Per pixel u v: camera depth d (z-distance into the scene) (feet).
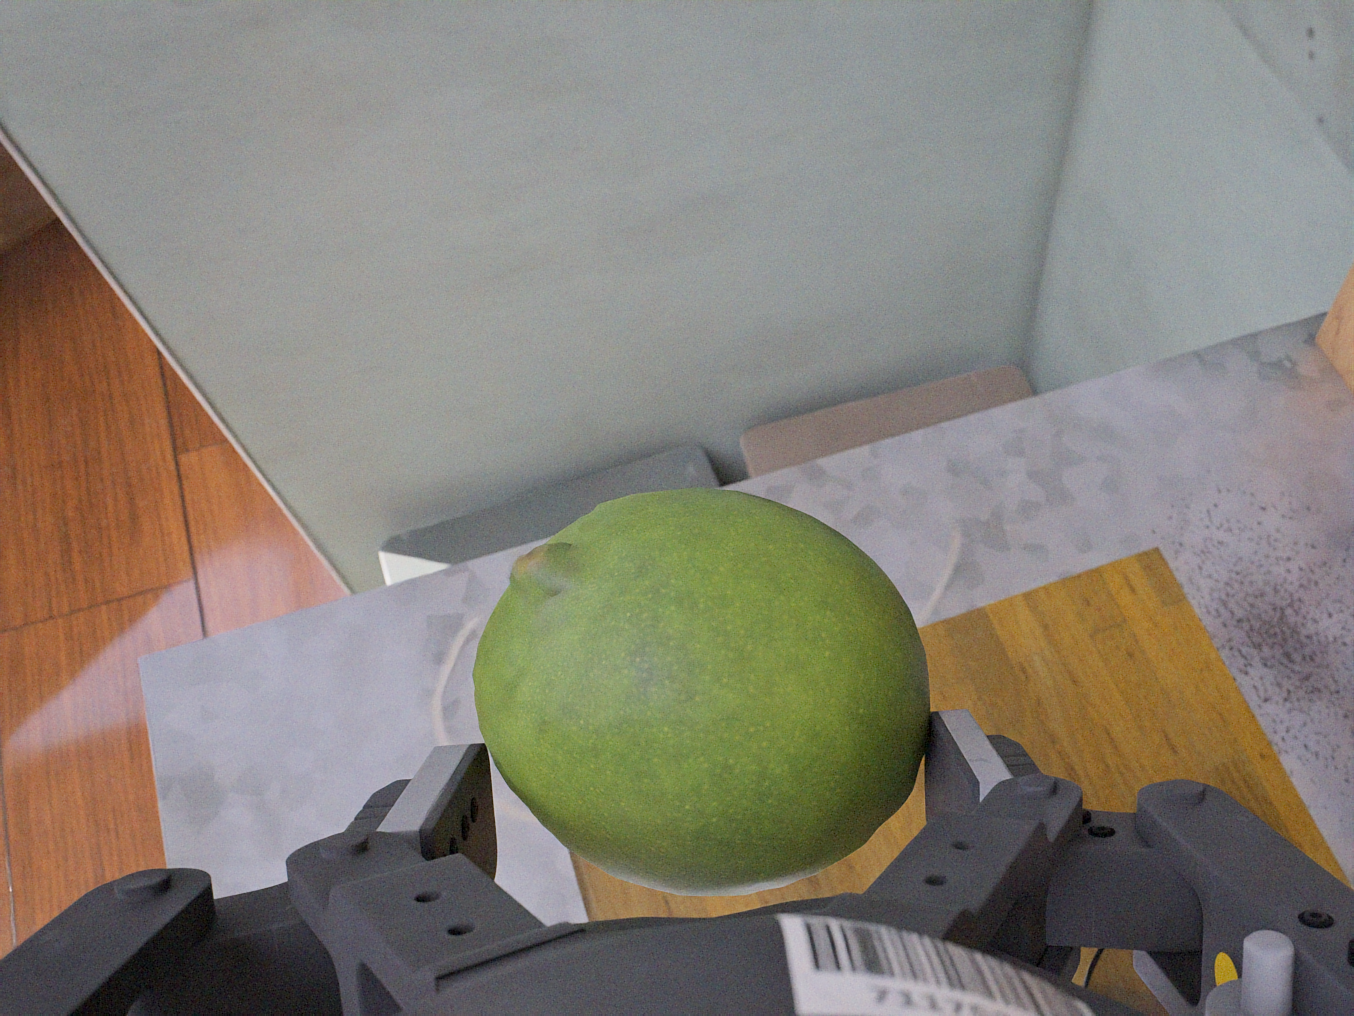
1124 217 2.973
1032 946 0.450
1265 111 2.313
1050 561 1.709
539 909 1.403
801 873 0.606
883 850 1.475
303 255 2.483
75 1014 0.353
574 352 3.032
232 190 2.303
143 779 4.117
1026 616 1.654
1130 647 1.649
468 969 0.326
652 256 2.875
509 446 3.220
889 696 0.582
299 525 3.124
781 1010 0.201
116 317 5.009
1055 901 0.514
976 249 3.339
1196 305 2.786
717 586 0.537
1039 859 0.452
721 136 2.669
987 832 0.439
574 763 0.534
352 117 2.281
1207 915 0.455
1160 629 1.668
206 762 1.442
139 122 2.126
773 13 2.468
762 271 3.068
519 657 0.545
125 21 1.983
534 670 0.535
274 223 2.396
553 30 2.303
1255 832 0.481
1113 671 1.629
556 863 1.431
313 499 3.081
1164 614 1.680
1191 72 2.503
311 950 0.444
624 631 0.524
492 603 1.583
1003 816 0.496
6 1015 0.349
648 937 0.224
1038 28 2.784
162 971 0.401
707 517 0.564
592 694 0.523
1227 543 1.757
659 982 0.208
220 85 2.131
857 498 1.724
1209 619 1.692
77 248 5.157
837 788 0.563
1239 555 1.750
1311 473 1.837
